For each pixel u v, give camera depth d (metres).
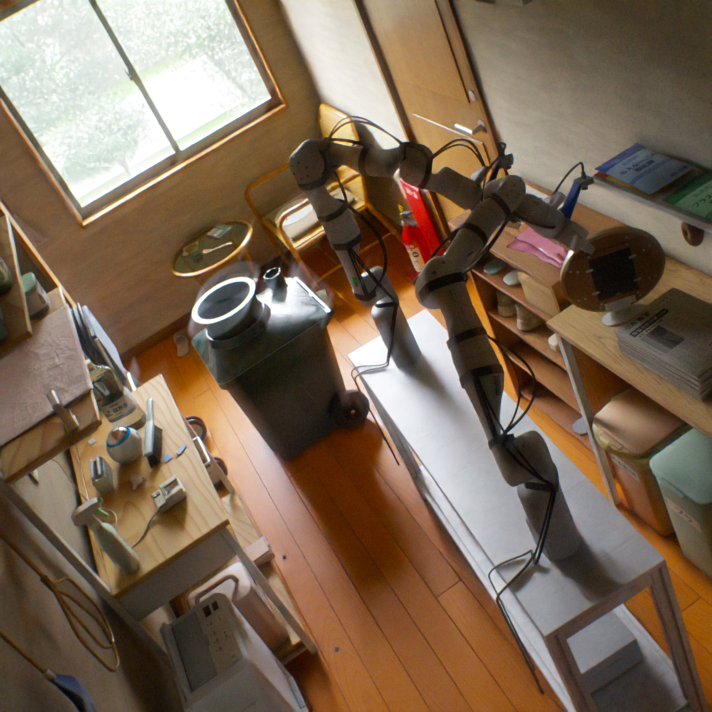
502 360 3.566
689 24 1.786
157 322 4.832
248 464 3.709
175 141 4.501
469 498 2.084
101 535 2.328
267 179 4.753
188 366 4.548
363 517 3.195
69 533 2.511
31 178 4.237
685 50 1.842
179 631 2.373
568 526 1.806
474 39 2.679
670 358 1.954
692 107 1.927
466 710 2.452
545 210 2.019
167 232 4.640
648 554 1.773
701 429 1.880
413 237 4.091
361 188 4.361
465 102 3.035
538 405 3.207
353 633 2.812
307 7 3.980
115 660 2.226
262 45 4.438
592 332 2.255
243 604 2.657
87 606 2.272
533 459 1.680
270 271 3.638
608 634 2.186
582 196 2.627
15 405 2.353
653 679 2.156
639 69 2.021
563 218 2.050
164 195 4.549
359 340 4.097
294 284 3.650
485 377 1.736
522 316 2.902
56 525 2.438
